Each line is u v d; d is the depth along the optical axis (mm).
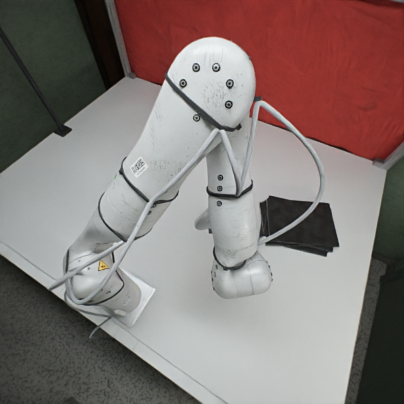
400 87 789
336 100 925
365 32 732
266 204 866
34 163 1016
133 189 296
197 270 774
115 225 336
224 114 228
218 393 607
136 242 825
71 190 942
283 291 739
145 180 288
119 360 1284
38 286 1489
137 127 1137
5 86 1278
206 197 925
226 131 243
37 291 1473
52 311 1413
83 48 1547
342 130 1000
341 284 751
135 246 818
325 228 805
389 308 1302
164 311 709
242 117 238
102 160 1026
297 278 760
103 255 342
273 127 1138
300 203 857
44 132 1585
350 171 995
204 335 676
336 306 716
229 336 674
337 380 621
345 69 830
